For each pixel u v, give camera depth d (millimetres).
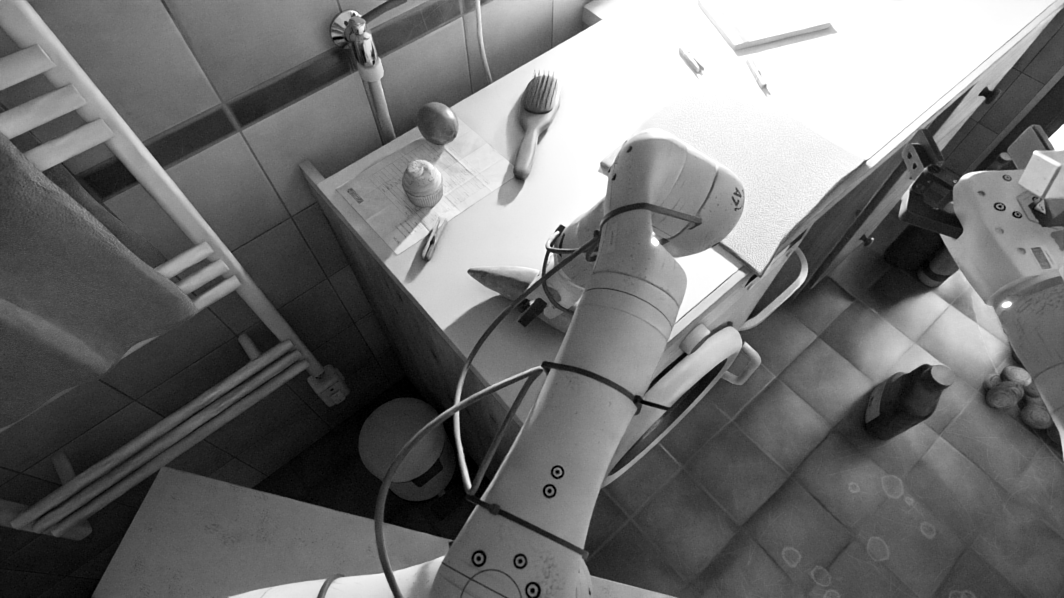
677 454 1598
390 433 1327
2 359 684
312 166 930
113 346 783
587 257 490
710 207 426
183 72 726
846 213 1470
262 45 769
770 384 1697
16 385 718
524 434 372
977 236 445
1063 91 1701
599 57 1054
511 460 365
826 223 1538
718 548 1480
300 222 1027
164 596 729
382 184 909
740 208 434
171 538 763
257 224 966
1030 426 1621
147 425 1118
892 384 1544
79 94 568
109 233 670
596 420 365
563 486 348
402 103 997
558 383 383
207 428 1074
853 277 1875
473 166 926
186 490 793
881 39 1073
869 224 1584
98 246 670
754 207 878
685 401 1336
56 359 715
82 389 956
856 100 995
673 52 1060
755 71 1016
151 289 759
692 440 1617
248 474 1496
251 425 1354
